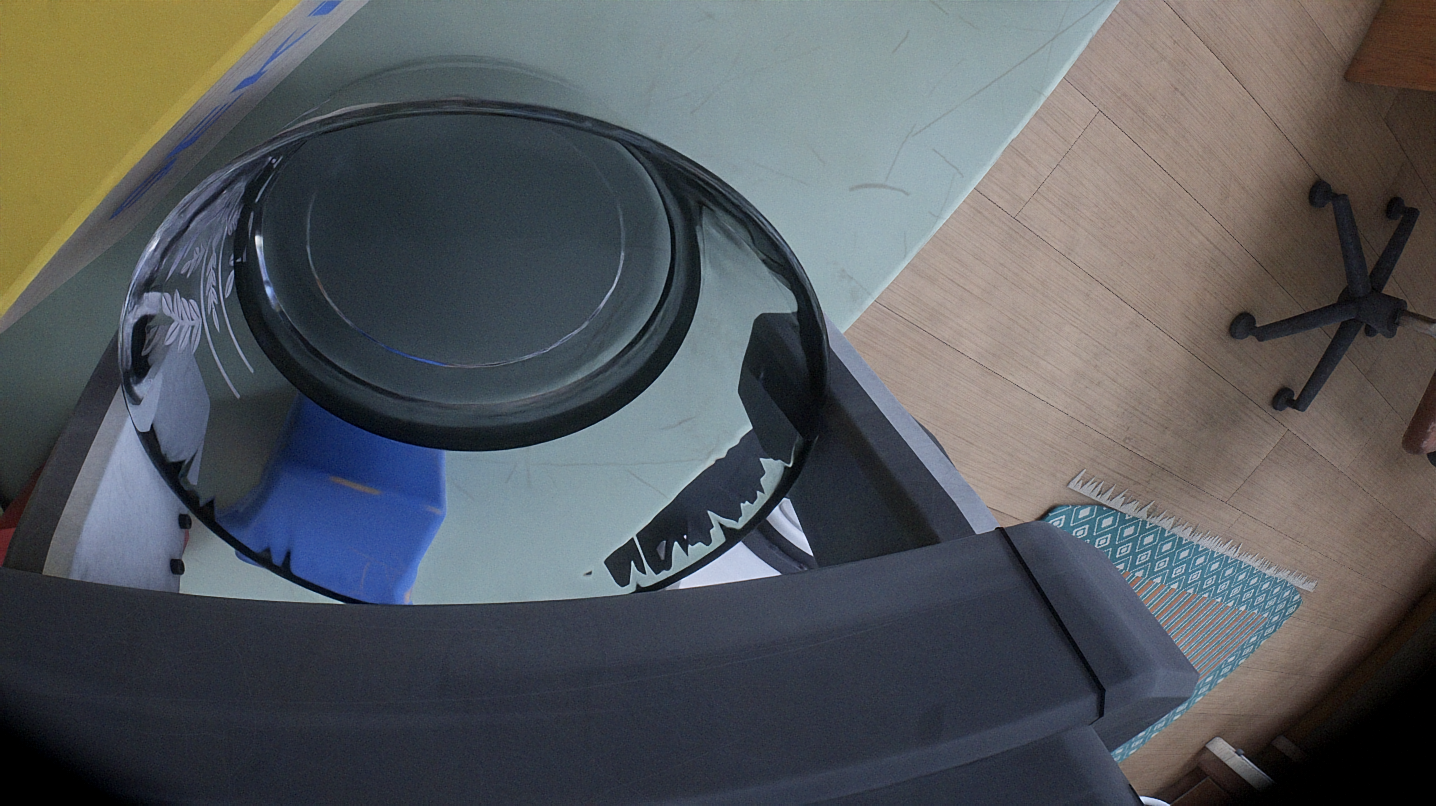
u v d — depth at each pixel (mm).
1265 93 1154
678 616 56
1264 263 1189
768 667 51
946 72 199
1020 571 60
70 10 58
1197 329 1167
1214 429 1208
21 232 58
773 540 692
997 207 1059
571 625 55
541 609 56
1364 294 1134
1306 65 1173
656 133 186
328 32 157
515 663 50
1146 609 64
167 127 67
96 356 162
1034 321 1090
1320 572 1402
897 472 88
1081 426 1132
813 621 56
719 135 188
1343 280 1251
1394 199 1256
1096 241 1100
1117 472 1164
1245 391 1216
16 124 57
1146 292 1132
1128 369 1141
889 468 89
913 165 199
